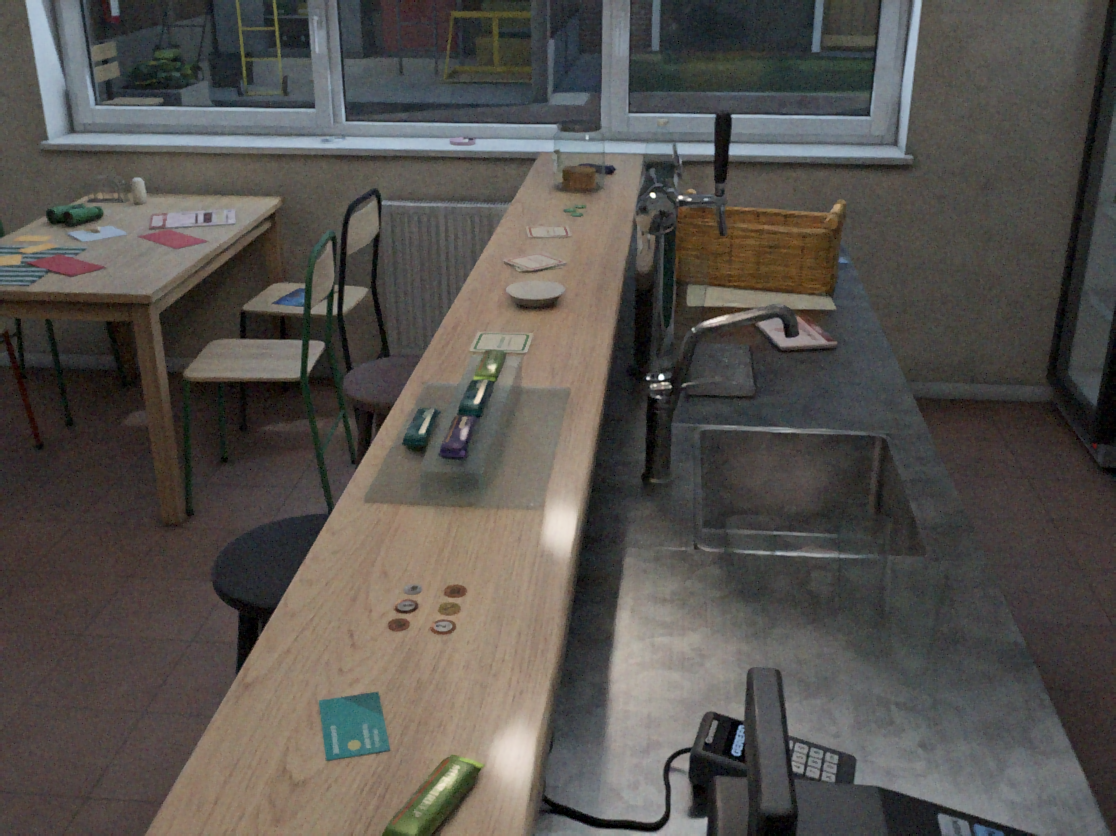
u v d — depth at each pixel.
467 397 1.574
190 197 4.560
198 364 3.758
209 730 1.059
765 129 4.533
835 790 1.009
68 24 4.640
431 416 1.631
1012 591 3.382
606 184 3.082
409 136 4.699
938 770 1.326
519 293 2.194
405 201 4.533
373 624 1.213
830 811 0.986
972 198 4.386
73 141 4.639
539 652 1.167
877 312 4.586
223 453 4.152
